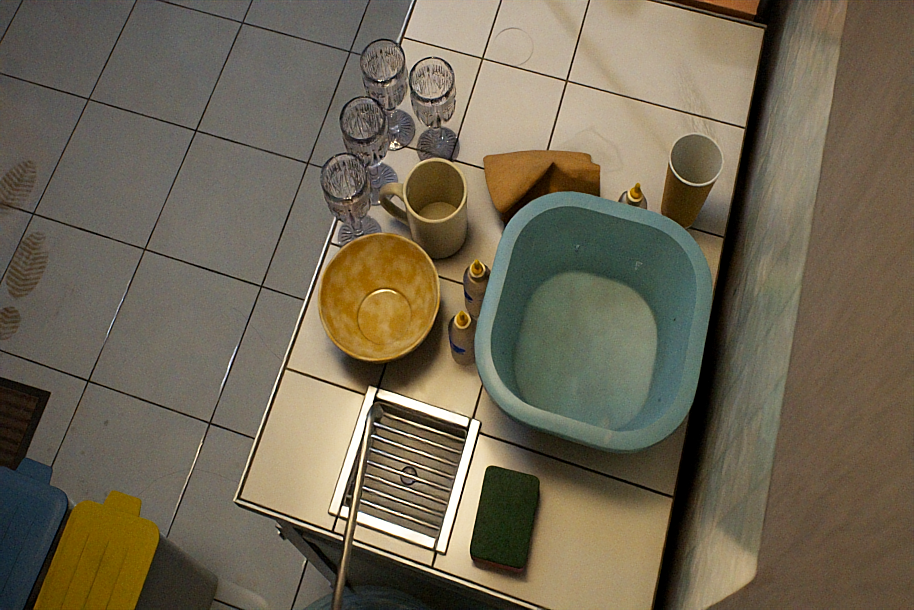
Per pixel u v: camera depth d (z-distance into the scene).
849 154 0.689
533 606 1.032
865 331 0.540
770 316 0.850
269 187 2.186
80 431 1.994
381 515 1.112
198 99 2.283
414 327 1.138
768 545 0.652
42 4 2.410
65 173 2.225
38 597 1.470
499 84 1.278
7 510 1.519
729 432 0.922
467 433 1.099
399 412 1.131
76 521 1.507
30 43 2.367
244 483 1.098
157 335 2.065
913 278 0.477
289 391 1.134
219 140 2.238
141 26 2.370
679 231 1.053
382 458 1.136
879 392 0.488
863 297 0.561
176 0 2.395
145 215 2.174
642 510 1.064
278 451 1.108
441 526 1.062
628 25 1.303
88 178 2.217
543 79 1.277
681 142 1.102
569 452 1.092
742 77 1.264
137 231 2.160
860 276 0.579
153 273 2.120
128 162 2.228
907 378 0.451
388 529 1.062
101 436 1.988
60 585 1.472
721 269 1.319
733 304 1.110
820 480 0.560
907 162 0.536
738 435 0.869
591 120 1.251
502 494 1.045
